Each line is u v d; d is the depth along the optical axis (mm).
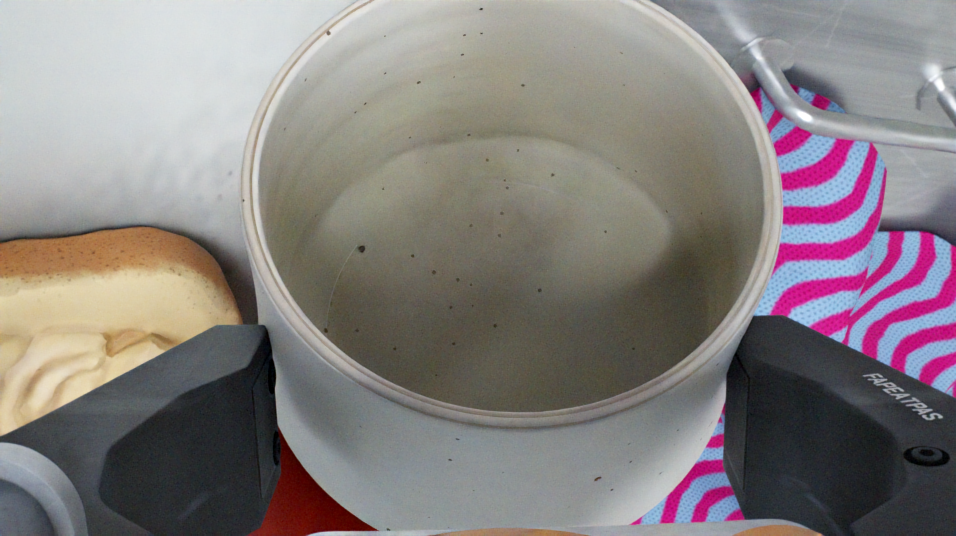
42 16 325
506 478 185
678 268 237
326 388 182
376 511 211
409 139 241
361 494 209
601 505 203
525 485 188
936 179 462
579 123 238
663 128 222
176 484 169
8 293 357
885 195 462
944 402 159
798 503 174
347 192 240
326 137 219
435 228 249
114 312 371
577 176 247
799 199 427
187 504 172
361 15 202
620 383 235
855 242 425
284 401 210
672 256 238
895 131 386
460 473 185
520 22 216
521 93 234
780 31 384
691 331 231
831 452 166
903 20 393
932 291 496
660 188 235
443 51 221
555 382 237
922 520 127
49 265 366
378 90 222
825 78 405
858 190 420
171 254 380
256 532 461
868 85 413
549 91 232
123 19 333
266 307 185
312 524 453
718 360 177
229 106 365
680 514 555
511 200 251
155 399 168
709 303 226
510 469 182
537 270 248
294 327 175
